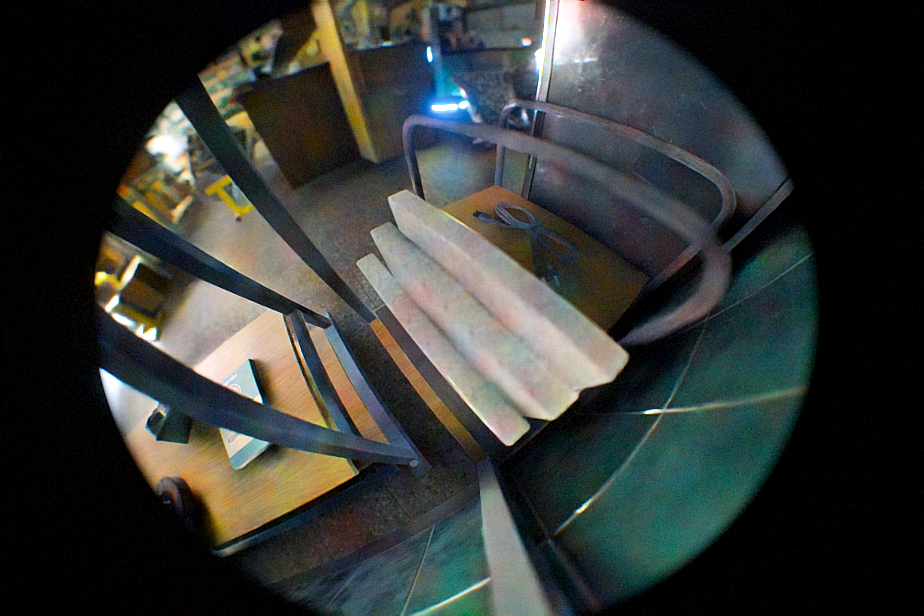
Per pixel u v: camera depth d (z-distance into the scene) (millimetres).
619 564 68
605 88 202
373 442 352
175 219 1286
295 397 346
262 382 361
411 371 558
